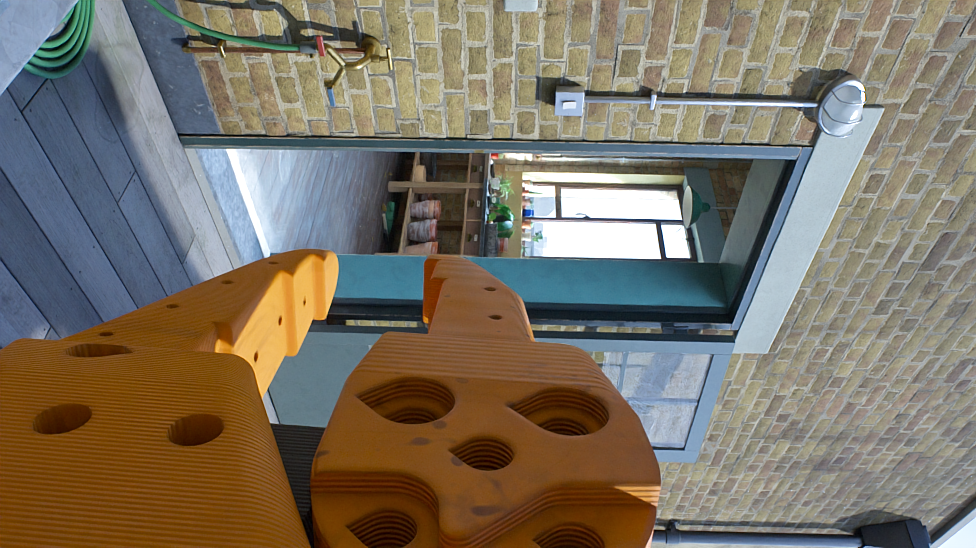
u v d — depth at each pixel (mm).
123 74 2059
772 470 4075
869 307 2955
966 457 3879
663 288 3189
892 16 1993
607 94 2229
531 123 2322
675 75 2168
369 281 3234
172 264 2387
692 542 4617
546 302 3144
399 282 3228
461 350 57
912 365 3249
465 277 106
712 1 1983
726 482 4210
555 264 3289
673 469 4112
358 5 2038
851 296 2903
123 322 85
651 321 3070
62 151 1784
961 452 3842
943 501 4311
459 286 103
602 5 2009
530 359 56
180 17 1979
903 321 3012
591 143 2364
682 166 7328
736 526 4694
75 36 1796
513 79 2202
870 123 2248
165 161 2320
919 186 2453
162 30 2110
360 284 3223
